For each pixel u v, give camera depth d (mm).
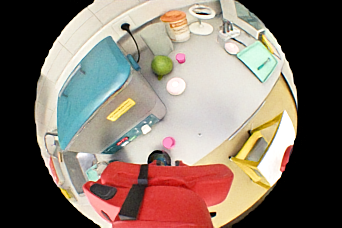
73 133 222
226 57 461
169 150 420
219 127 393
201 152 386
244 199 830
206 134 400
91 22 305
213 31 529
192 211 59
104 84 216
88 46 373
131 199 67
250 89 390
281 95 1017
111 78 215
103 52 265
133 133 403
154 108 362
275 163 342
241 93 399
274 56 371
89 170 694
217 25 539
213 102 424
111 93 215
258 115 1111
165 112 445
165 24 455
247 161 581
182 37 518
